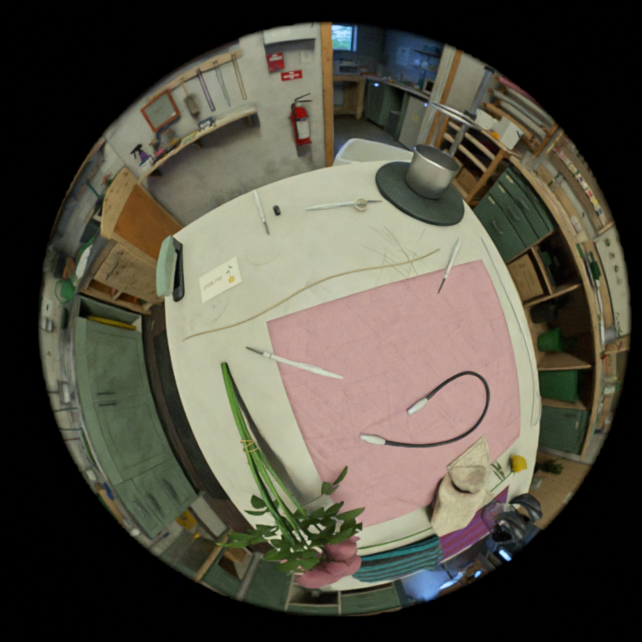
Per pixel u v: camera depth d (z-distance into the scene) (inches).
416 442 9.24
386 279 11.19
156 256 31.42
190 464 36.50
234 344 10.43
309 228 11.92
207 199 42.69
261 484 6.35
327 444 9.32
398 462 8.98
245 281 11.20
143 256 26.17
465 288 11.12
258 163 39.68
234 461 8.89
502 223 37.30
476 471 7.30
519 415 9.06
